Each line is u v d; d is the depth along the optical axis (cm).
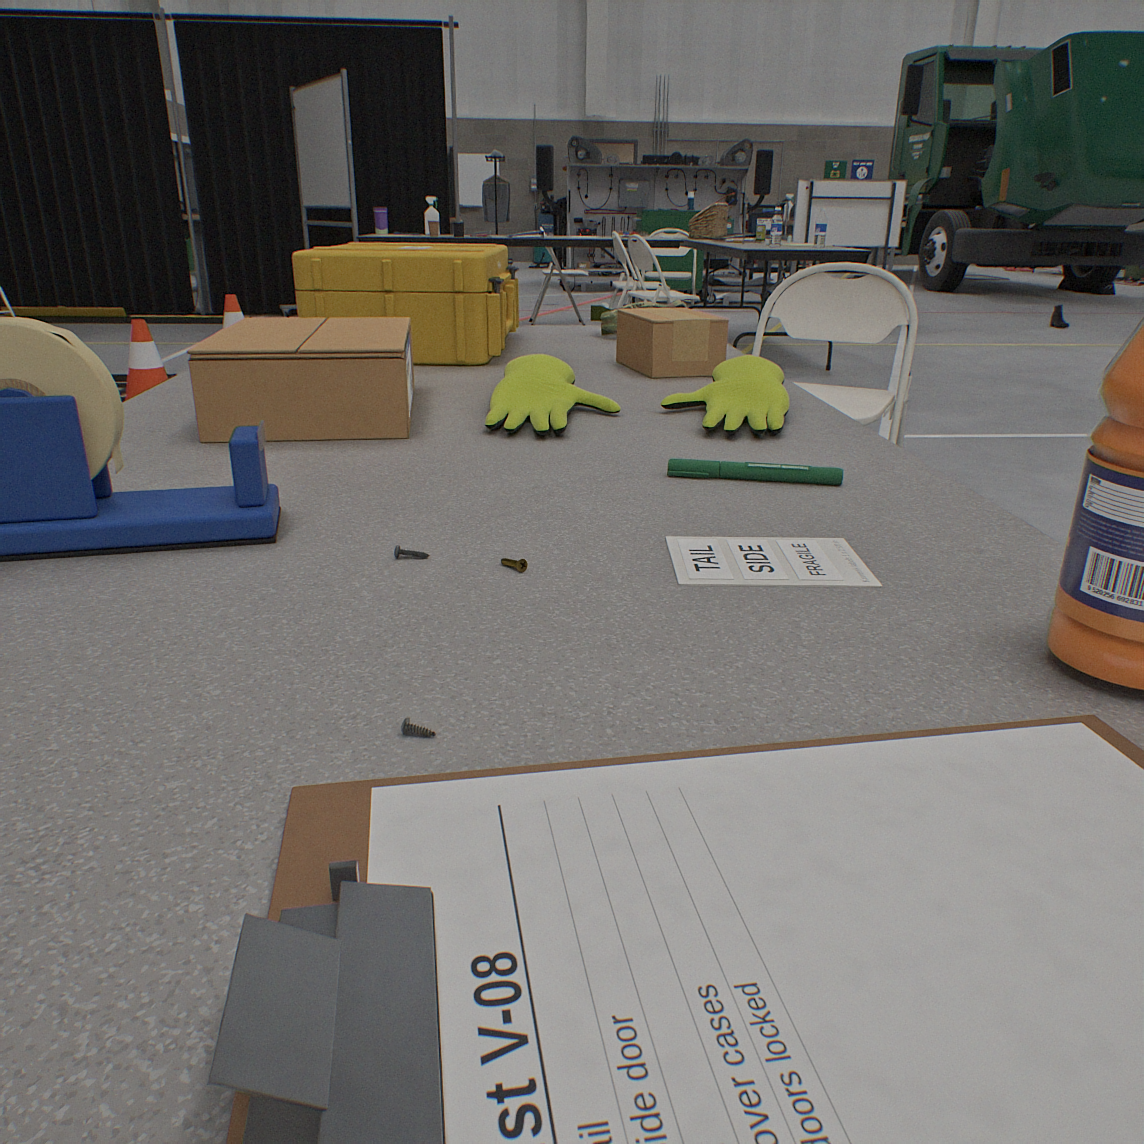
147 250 820.3
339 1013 22.2
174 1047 22.7
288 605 47.9
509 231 1774.5
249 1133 20.1
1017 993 24.1
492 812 31.1
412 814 31.0
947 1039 22.7
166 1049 22.6
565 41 1675.5
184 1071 22.0
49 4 1117.5
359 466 73.9
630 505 64.9
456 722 37.2
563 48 1678.6
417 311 119.2
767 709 38.5
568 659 42.5
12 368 51.8
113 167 794.1
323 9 1630.3
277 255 832.7
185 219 828.2
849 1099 21.2
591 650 43.4
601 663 42.2
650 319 113.1
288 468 73.1
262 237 822.9
